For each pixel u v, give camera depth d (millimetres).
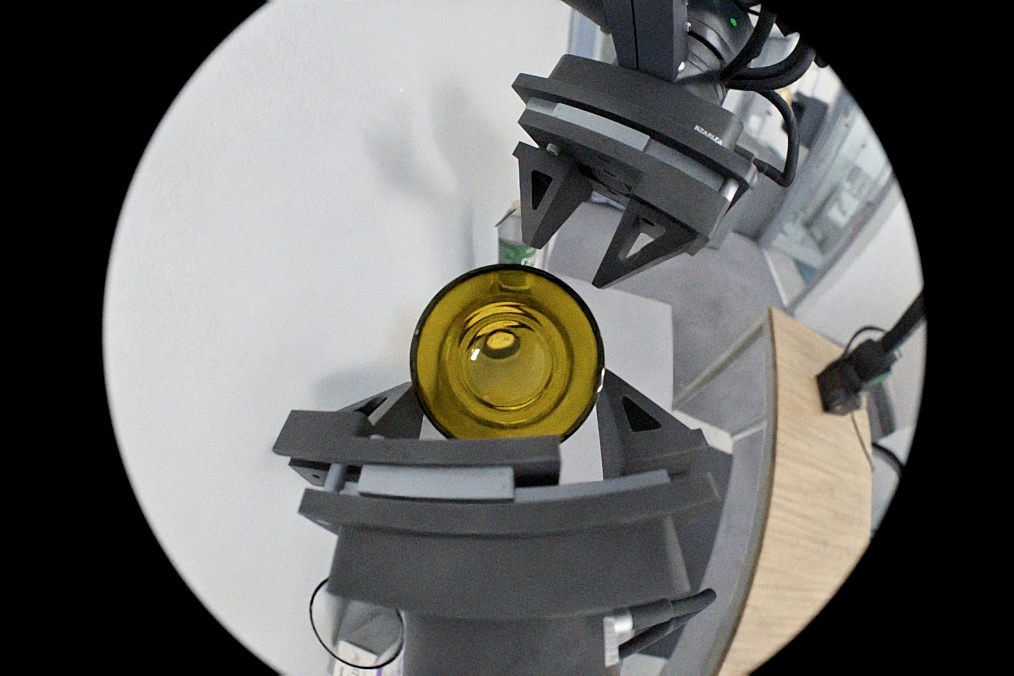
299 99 92
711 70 76
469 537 54
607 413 109
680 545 729
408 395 115
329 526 60
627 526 53
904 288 842
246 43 51
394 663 136
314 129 110
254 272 106
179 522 65
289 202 114
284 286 128
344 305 183
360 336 210
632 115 83
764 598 239
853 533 255
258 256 106
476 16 187
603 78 87
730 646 206
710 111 73
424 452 68
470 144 291
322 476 77
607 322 421
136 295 50
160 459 62
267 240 109
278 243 116
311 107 101
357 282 191
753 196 1876
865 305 1111
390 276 230
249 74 61
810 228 1824
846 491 309
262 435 126
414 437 115
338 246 161
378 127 154
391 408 98
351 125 132
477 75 243
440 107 210
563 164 121
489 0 190
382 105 148
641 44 70
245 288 103
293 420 76
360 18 93
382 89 141
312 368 164
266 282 115
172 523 61
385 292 229
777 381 462
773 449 392
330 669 149
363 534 54
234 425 106
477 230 401
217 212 78
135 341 52
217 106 56
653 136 86
